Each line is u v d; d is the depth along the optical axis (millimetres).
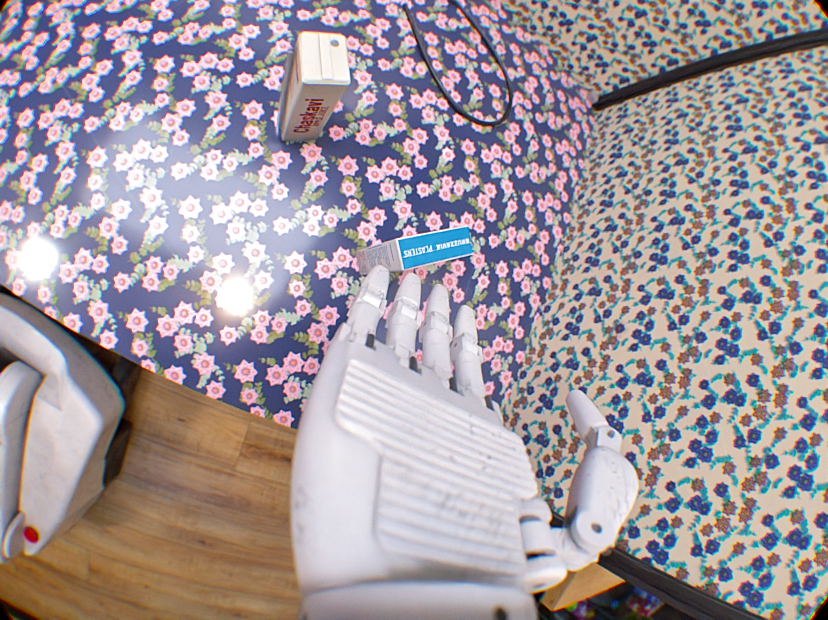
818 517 111
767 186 244
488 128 432
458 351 179
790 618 83
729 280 266
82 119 212
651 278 354
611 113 518
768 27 211
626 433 305
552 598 372
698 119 349
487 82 430
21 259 196
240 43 280
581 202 508
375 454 79
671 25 321
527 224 471
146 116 247
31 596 481
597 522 86
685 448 245
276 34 296
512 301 463
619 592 1259
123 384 643
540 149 481
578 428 142
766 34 223
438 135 397
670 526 220
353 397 88
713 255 290
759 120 260
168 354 277
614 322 377
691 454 238
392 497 68
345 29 331
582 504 94
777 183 232
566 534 89
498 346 456
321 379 102
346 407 83
